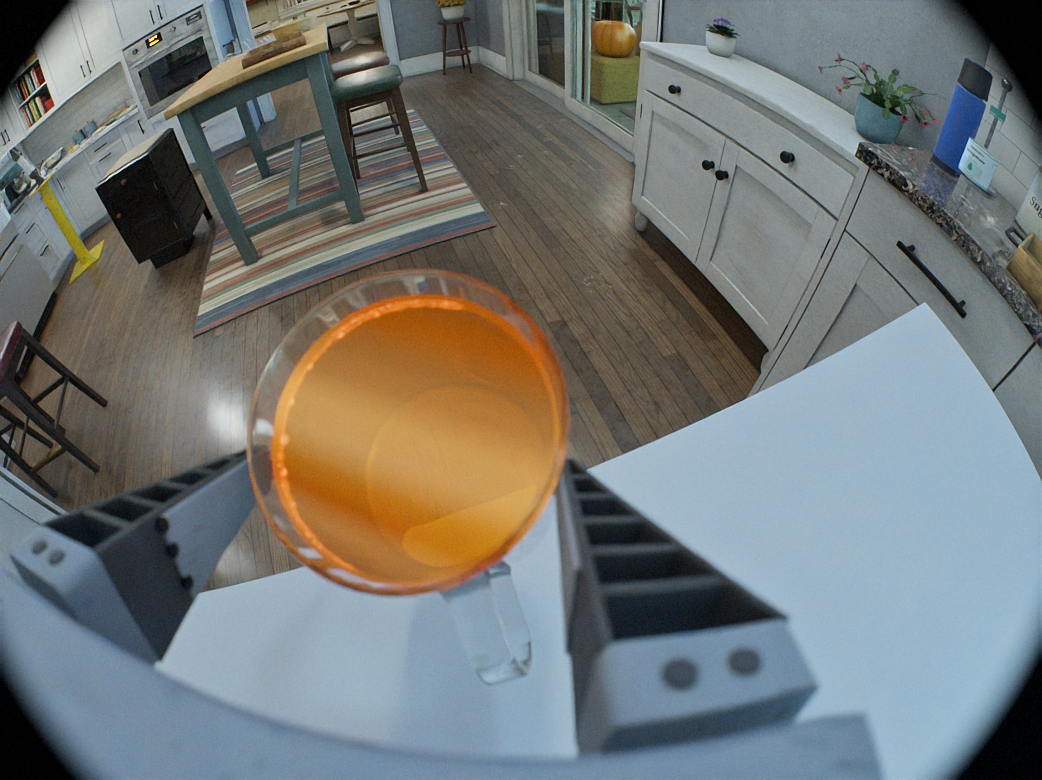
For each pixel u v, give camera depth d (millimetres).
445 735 197
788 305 1071
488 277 1640
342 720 200
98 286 2006
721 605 57
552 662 222
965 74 313
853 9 624
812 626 213
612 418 1275
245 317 1622
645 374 1357
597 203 1908
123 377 1495
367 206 2002
